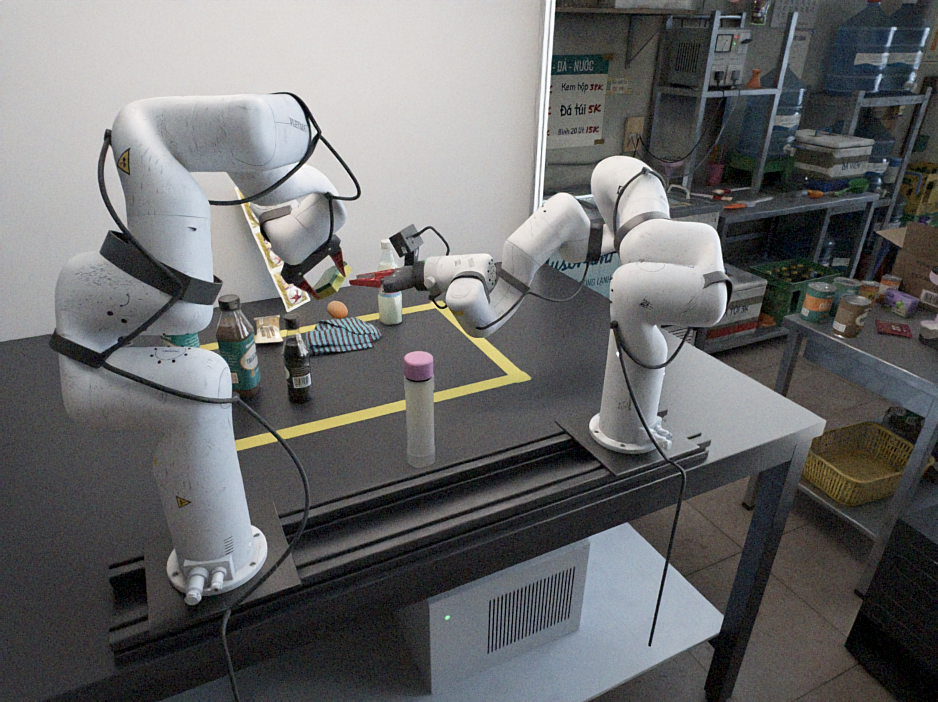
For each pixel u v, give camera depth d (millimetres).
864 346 1829
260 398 1315
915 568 1573
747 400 1327
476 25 1720
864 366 1885
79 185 1468
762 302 3548
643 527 2253
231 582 814
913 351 1804
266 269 1743
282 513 951
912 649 1608
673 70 3048
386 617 1616
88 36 1362
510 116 1876
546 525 1007
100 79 1402
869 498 2032
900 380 1721
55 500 1032
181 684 824
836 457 2253
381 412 1272
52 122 1397
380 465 1121
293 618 849
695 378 1407
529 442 1123
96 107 1420
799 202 3134
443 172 1856
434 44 1691
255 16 1483
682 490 1044
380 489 1002
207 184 1588
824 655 1805
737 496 2406
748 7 3180
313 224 1069
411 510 1019
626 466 1050
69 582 883
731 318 3271
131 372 692
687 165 3026
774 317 3494
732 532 2236
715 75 2905
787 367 2060
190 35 1442
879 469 2203
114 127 691
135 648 774
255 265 1725
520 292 1280
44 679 754
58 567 907
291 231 1060
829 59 3564
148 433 1200
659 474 1107
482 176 1918
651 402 1058
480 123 1843
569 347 1535
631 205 1107
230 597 805
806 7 3336
